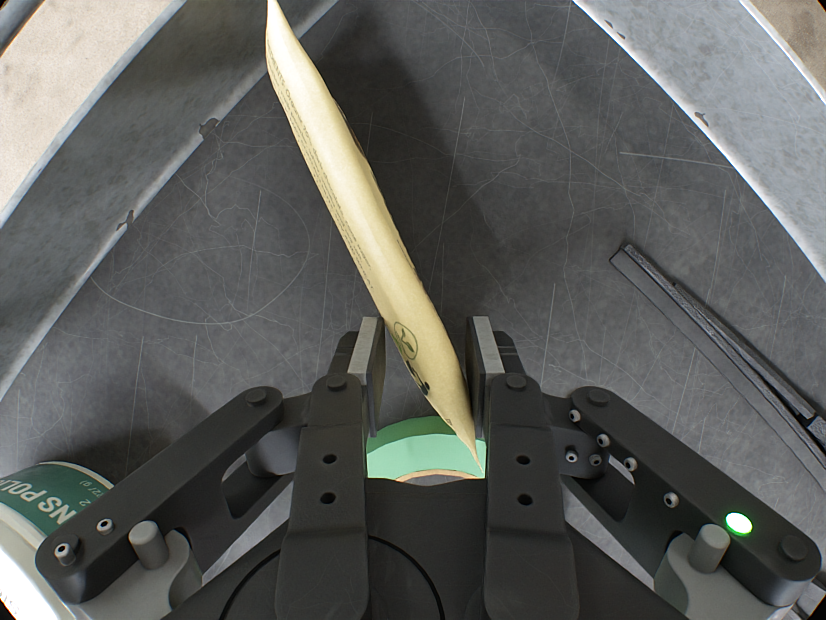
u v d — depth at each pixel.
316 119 0.121
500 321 0.185
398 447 0.166
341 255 0.183
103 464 0.189
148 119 0.150
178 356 0.186
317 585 0.053
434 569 0.064
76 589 0.060
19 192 0.125
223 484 0.102
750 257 0.183
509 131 0.180
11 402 0.188
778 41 0.122
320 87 0.122
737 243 0.183
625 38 0.176
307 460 0.077
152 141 0.161
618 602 0.057
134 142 0.153
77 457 0.189
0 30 0.127
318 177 0.134
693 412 0.187
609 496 0.097
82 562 0.061
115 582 0.066
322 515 0.066
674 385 0.187
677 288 0.177
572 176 0.181
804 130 0.140
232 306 0.185
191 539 0.081
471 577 0.062
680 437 0.188
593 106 0.180
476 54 0.178
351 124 0.180
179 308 0.185
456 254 0.183
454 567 0.064
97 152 0.141
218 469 0.085
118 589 0.065
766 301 0.184
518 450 0.078
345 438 0.082
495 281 0.184
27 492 0.154
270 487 0.102
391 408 0.187
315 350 0.186
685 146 0.180
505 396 0.102
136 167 0.164
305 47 0.178
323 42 0.178
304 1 0.167
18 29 0.137
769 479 0.189
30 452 0.189
